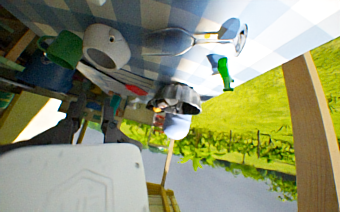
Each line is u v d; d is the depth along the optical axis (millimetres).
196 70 309
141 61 327
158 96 416
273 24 133
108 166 68
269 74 1057
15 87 1934
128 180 70
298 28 126
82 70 490
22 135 2353
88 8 173
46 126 3028
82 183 54
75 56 256
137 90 601
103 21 199
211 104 2566
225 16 144
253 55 197
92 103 1845
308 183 266
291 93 376
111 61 300
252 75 256
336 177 226
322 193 233
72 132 89
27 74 1023
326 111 290
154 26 194
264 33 149
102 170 64
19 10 192
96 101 1813
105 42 190
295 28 127
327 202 220
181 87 398
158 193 2102
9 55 709
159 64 324
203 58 252
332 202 213
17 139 2250
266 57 191
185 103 589
